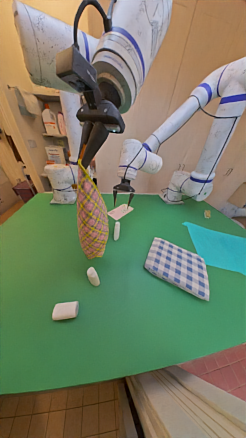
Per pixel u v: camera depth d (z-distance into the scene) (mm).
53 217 722
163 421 174
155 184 1443
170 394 260
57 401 527
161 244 548
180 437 142
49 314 331
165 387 292
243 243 656
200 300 395
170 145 1133
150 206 944
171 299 393
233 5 578
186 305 380
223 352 727
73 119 608
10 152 1629
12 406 491
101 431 466
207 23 624
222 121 491
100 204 279
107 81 163
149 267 452
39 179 1204
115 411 520
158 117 958
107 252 538
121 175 464
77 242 573
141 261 513
